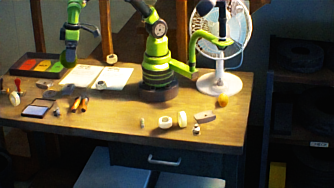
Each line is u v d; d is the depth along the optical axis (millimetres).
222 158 1832
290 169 2820
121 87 2169
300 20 3113
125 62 2525
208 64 3419
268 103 2432
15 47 3773
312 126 2506
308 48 2464
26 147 3013
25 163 2968
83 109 1966
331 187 2585
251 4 2190
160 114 1963
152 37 1998
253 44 3271
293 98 2855
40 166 2772
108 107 2028
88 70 2336
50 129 1940
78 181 2235
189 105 2016
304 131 2542
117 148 1927
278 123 2539
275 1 3105
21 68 2383
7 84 2255
